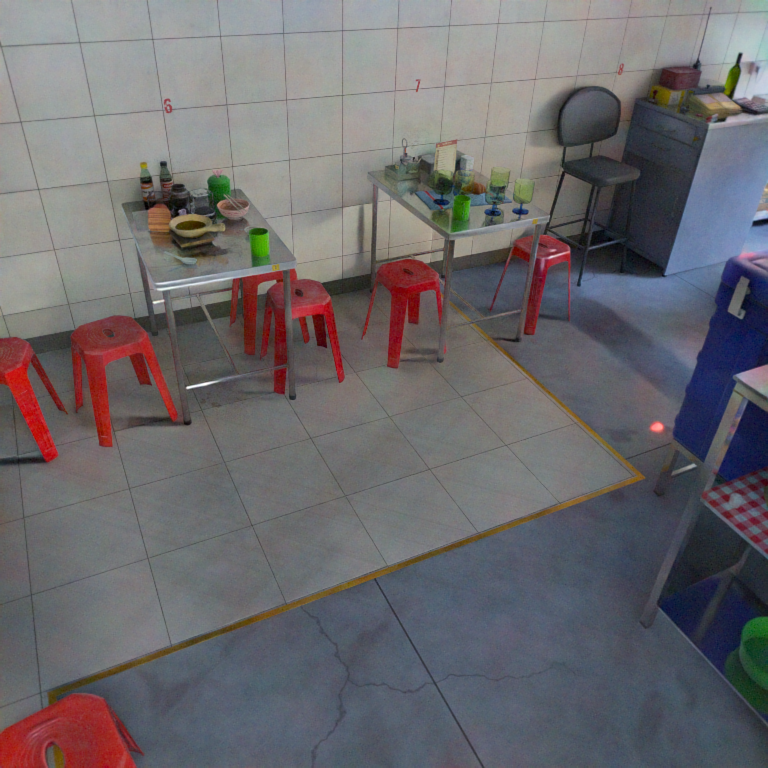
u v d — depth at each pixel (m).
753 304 2.308
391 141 3.891
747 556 2.718
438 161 3.731
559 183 4.436
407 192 3.673
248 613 2.428
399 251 4.322
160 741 2.062
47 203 3.283
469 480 3.007
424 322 4.064
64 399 3.359
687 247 4.550
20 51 2.917
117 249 3.546
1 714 2.110
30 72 2.973
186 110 3.330
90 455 3.048
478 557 2.666
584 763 2.055
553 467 3.094
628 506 2.915
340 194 3.931
